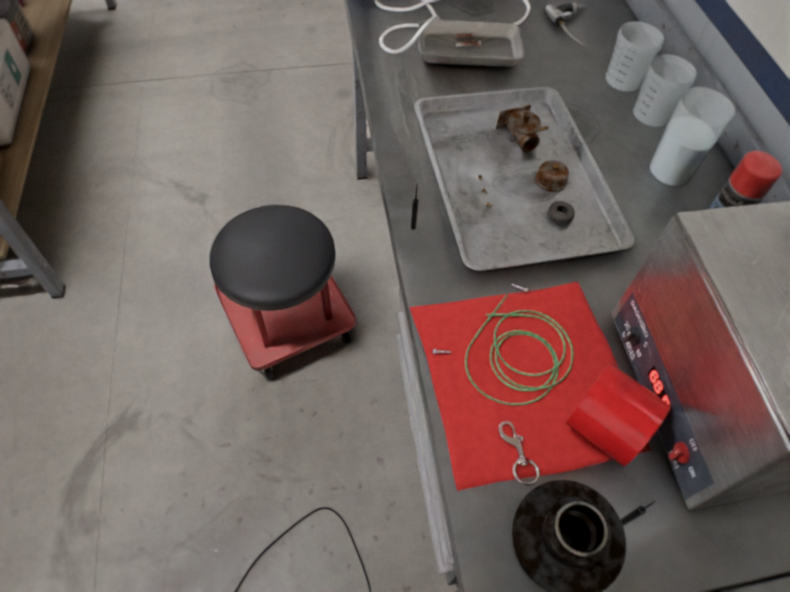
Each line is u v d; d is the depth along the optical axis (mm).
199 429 1810
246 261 1665
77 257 2139
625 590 783
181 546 1625
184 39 2856
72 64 2734
